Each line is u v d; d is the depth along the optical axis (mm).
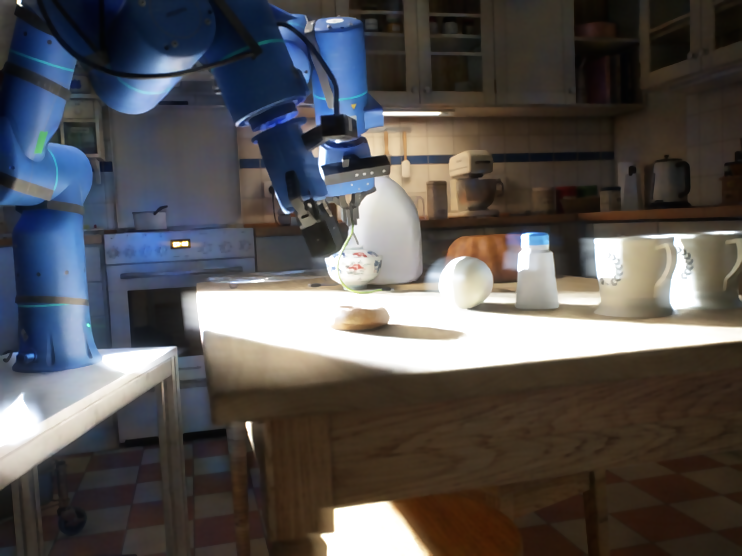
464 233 3179
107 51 827
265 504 648
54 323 1279
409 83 3347
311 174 846
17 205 1258
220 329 938
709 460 2467
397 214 1501
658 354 672
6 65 1176
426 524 1020
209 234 2888
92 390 1097
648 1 3144
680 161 3081
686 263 932
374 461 670
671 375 749
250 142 3493
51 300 1272
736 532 1912
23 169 1195
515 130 3850
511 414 704
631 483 2289
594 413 728
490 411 698
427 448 683
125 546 1994
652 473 2368
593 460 731
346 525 1029
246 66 819
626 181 3471
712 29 2777
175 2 770
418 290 1350
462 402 689
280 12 1273
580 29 3669
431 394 615
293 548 661
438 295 1243
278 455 640
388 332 848
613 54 3905
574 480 1304
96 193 3326
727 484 2246
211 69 851
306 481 648
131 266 2813
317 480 651
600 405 729
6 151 1180
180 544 1480
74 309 1302
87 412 1059
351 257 1384
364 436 666
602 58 3714
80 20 833
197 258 2882
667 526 1966
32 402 1034
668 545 1854
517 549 933
